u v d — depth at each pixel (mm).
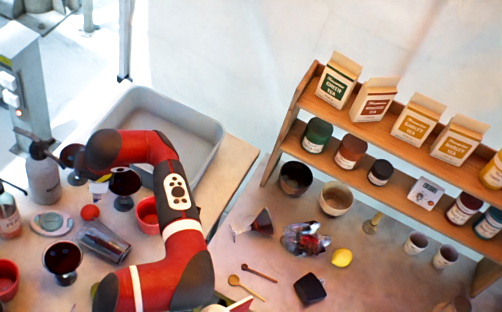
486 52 1686
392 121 1686
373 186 1808
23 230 1734
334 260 1862
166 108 2024
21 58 2249
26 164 1659
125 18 2112
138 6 2093
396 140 1644
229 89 2211
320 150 1819
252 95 2196
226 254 1833
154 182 1332
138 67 2325
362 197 2309
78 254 1590
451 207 1760
